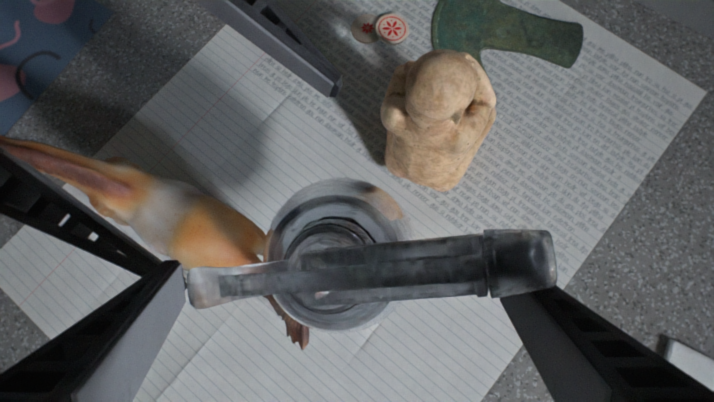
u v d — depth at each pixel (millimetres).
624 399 89
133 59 520
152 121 499
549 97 487
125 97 508
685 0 538
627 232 450
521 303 137
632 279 439
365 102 494
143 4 537
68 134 500
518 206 460
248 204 472
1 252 470
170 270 145
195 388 430
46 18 537
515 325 142
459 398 419
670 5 553
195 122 496
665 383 97
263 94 501
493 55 502
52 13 538
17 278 462
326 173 476
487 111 400
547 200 460
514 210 459
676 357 414
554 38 501
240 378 430
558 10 512
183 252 333
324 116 492
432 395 420
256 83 505
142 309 123
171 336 442
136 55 521
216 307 447
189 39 523
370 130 486
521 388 419
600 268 442
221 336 440
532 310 129
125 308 121
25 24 536
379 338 434
